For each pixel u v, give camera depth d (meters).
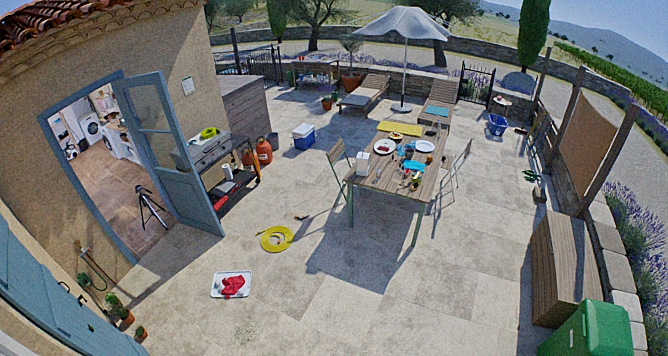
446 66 9.266
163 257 2.796
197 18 2.571
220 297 2.433
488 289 2.390
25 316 0.549
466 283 2.475
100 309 1.977
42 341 0.580
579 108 2.720
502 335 1.990
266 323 2.240
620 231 2.407
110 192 3.853
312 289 2.528
